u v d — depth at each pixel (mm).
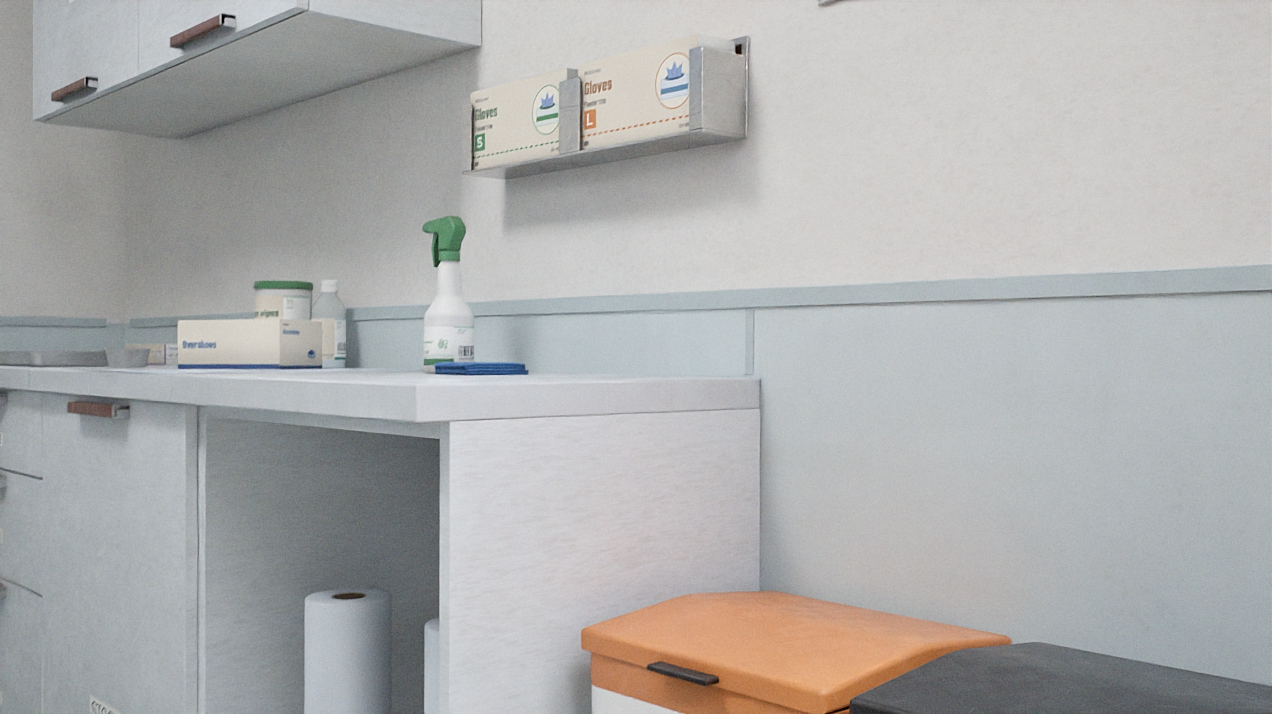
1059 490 1239
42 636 2093
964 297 1315
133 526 1785
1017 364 1273
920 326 1360
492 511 1255
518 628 1279
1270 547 1091
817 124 1467
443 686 1228
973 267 1311
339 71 2149
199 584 1661
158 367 2266
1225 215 1119
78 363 2338
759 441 1531
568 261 1811
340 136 2305
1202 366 1134
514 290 1908
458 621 1228
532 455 1289
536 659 1295
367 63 2088
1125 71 1188
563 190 1819
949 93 1333
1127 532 1187
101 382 1820
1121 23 1191
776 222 1514
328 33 1892
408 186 2132
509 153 1791
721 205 1583
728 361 1574
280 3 1789
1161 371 1162
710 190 1597
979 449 1306
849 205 1432
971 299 1309
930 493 1351
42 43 2582
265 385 1427
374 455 1822
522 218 1893
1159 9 1163
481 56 1972
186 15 2036
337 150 2314
